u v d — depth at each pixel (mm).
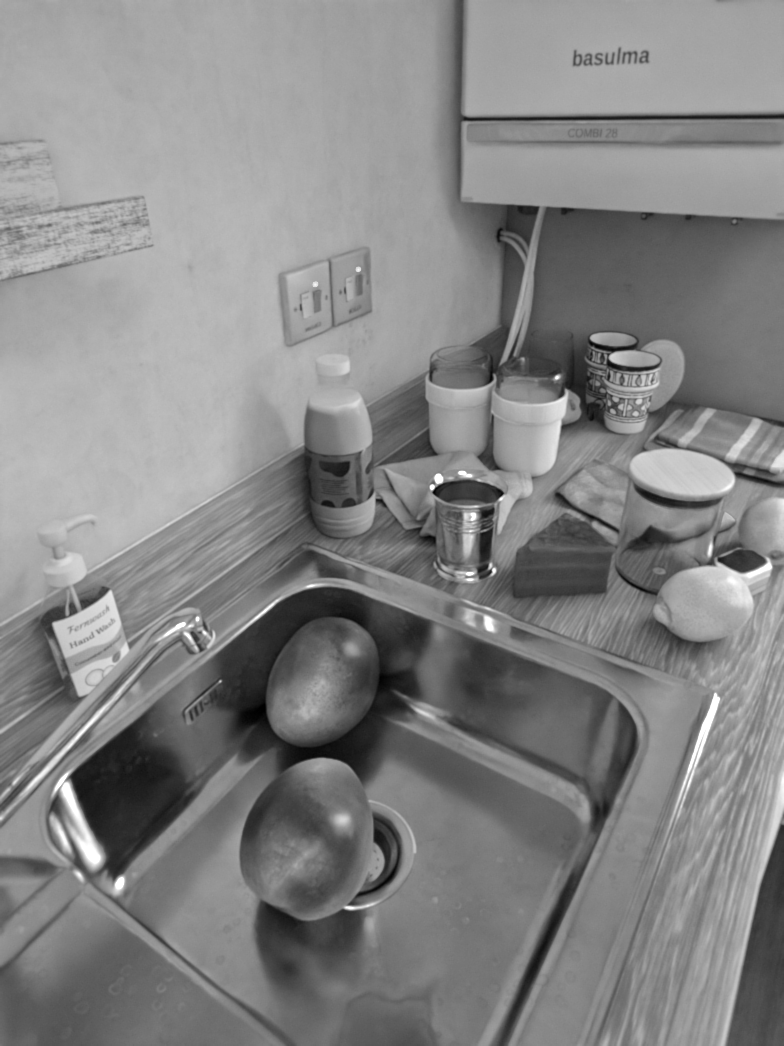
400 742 800
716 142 804
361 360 995
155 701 670
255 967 600
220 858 687
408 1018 564
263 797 631
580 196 940
